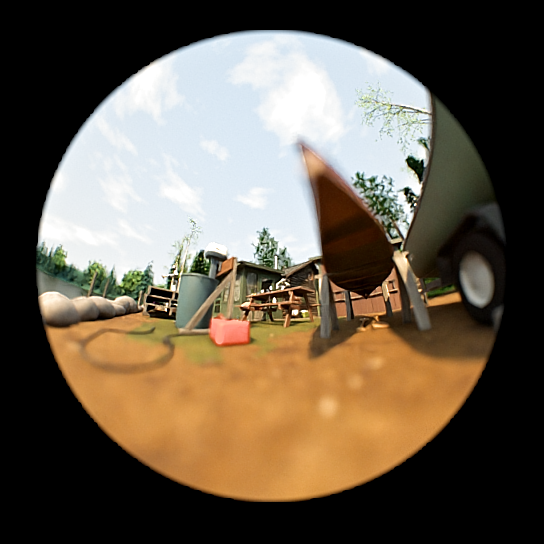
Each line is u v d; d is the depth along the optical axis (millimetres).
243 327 809
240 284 4573
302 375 339
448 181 216
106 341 250
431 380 100
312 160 175
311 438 95
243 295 4342
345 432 91
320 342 771
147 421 67
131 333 494
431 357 179
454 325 261
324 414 149
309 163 179
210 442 78
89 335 199
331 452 60
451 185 209
